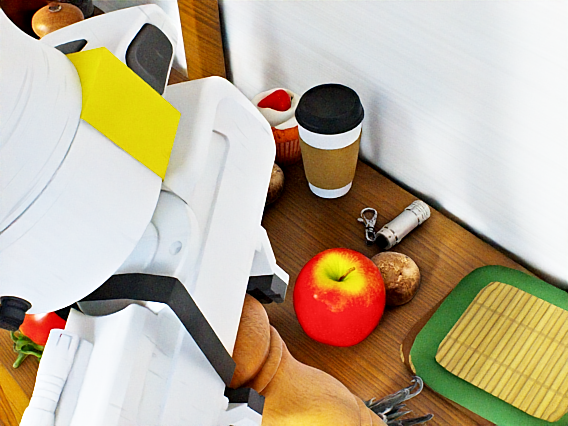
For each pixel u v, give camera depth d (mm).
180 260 348
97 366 329
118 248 306
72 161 283
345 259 714
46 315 706
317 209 863
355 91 890
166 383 354
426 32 766
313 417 461
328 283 693
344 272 712
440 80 782
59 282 301
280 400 450
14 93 269
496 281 771
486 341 723
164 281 342
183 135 374
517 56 697
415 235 831
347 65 879
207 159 396
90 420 317
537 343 719
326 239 831
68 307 374
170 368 357
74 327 347
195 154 367
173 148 373
